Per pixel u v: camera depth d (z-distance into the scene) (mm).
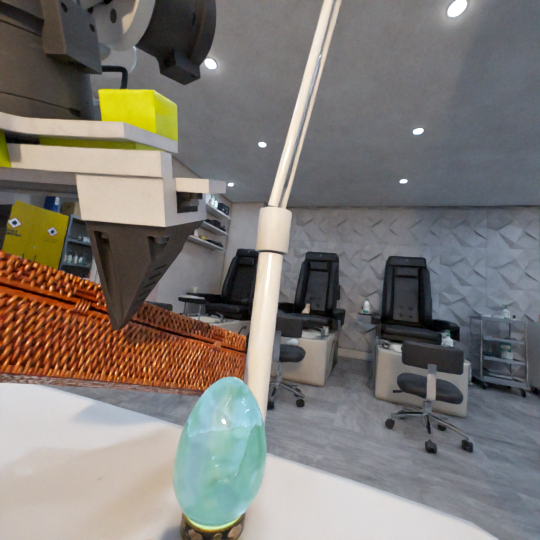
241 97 2135
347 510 177
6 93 113
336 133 2458
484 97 1903
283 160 300
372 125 2297
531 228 3488
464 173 2905
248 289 3894
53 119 113
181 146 2977
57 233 4658
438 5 1383
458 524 180
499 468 1445
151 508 163
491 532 1015
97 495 169
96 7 164
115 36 161
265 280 290
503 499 1205
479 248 3629
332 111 2181
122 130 109
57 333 135
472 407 2352
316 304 3530
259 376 277
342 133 2449
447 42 1554
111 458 203
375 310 3902
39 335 129
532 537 1023
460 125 2192
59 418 252
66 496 167
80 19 121
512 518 1101
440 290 3691
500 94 1870
